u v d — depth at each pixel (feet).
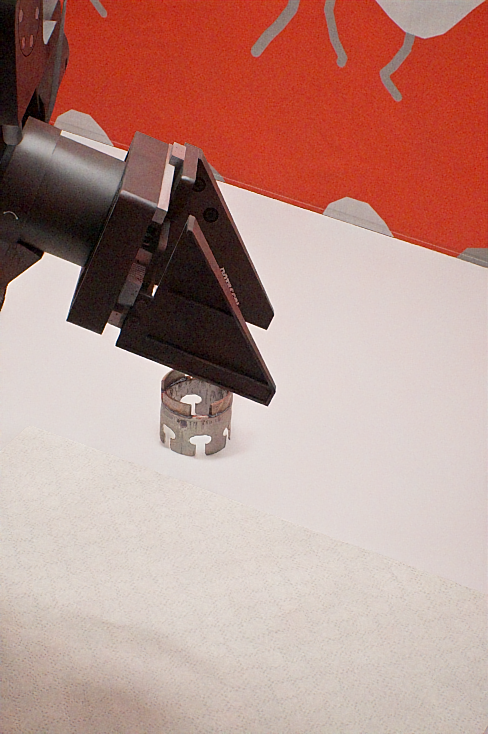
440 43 4.145
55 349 3.935
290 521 3.422
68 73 4.866
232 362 2.418
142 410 3.737
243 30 4.451
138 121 4.811
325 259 4.391
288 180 4.620
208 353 2.411
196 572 3.262
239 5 4.418
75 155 2.402
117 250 2.330
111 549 3.307
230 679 3.010
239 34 4.464
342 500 3.493
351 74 4.334
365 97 4.345
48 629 3.097
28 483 3.477
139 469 3.542
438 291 4.279
